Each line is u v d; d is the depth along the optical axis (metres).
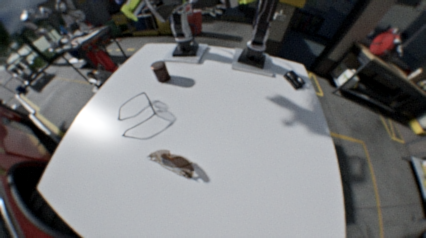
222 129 0.346
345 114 1.417
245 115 0.374
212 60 0.542
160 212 0.226
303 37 3.153
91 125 0.339
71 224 0.171
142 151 0.302
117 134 0.326
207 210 0.234
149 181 0.262
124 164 0.279
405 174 0.811
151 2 0.161
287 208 0.231
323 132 0.344
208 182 0.268
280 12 1.297
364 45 1.113
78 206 0.200
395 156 0.990
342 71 1.472
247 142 0.326
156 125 0.348
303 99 0.424
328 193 0.240
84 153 0.283
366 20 0.850
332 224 0.196
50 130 1.135
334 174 0.267
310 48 2.661
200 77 0.470
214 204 0.242
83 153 0.282
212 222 0.220
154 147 0.310
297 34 3.251
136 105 0.389
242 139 0.330
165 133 0.334
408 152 0.994
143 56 0.578
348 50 1.288
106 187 0.241
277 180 0.269
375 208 0.692
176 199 0.244
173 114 0.371
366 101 1.637
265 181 0.269
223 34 2.671
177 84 0.446
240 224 0.218
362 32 0.995
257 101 0.408
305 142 0.325
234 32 2.788
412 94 0.838
